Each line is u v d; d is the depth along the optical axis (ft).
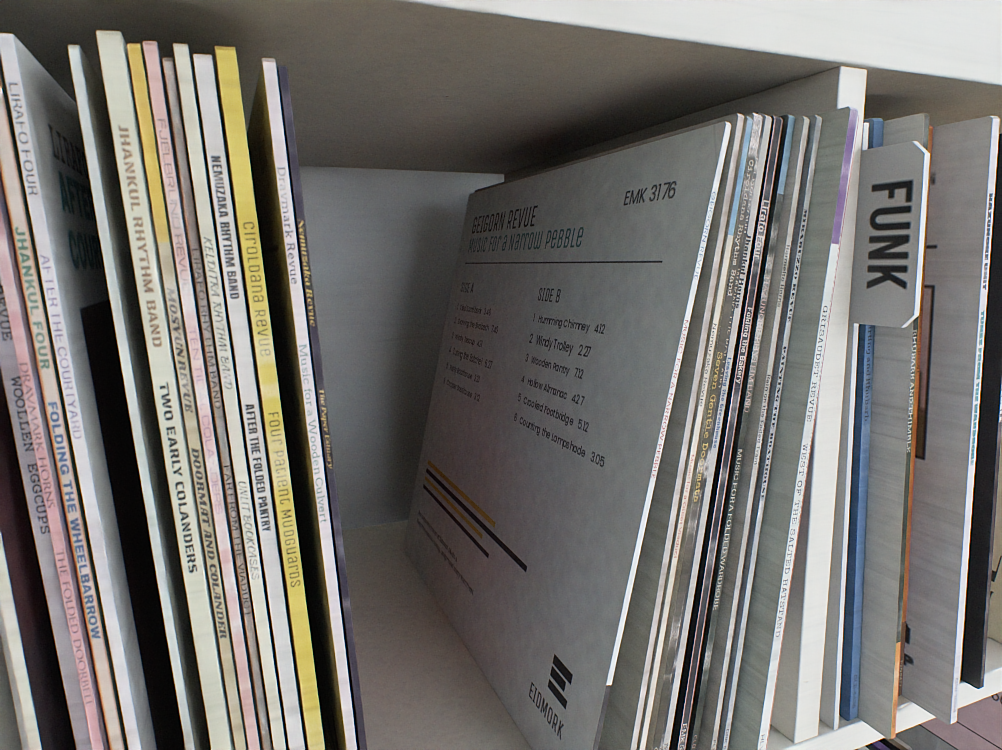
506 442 1.396
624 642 1.033
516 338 1.426
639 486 0.967
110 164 0.708
